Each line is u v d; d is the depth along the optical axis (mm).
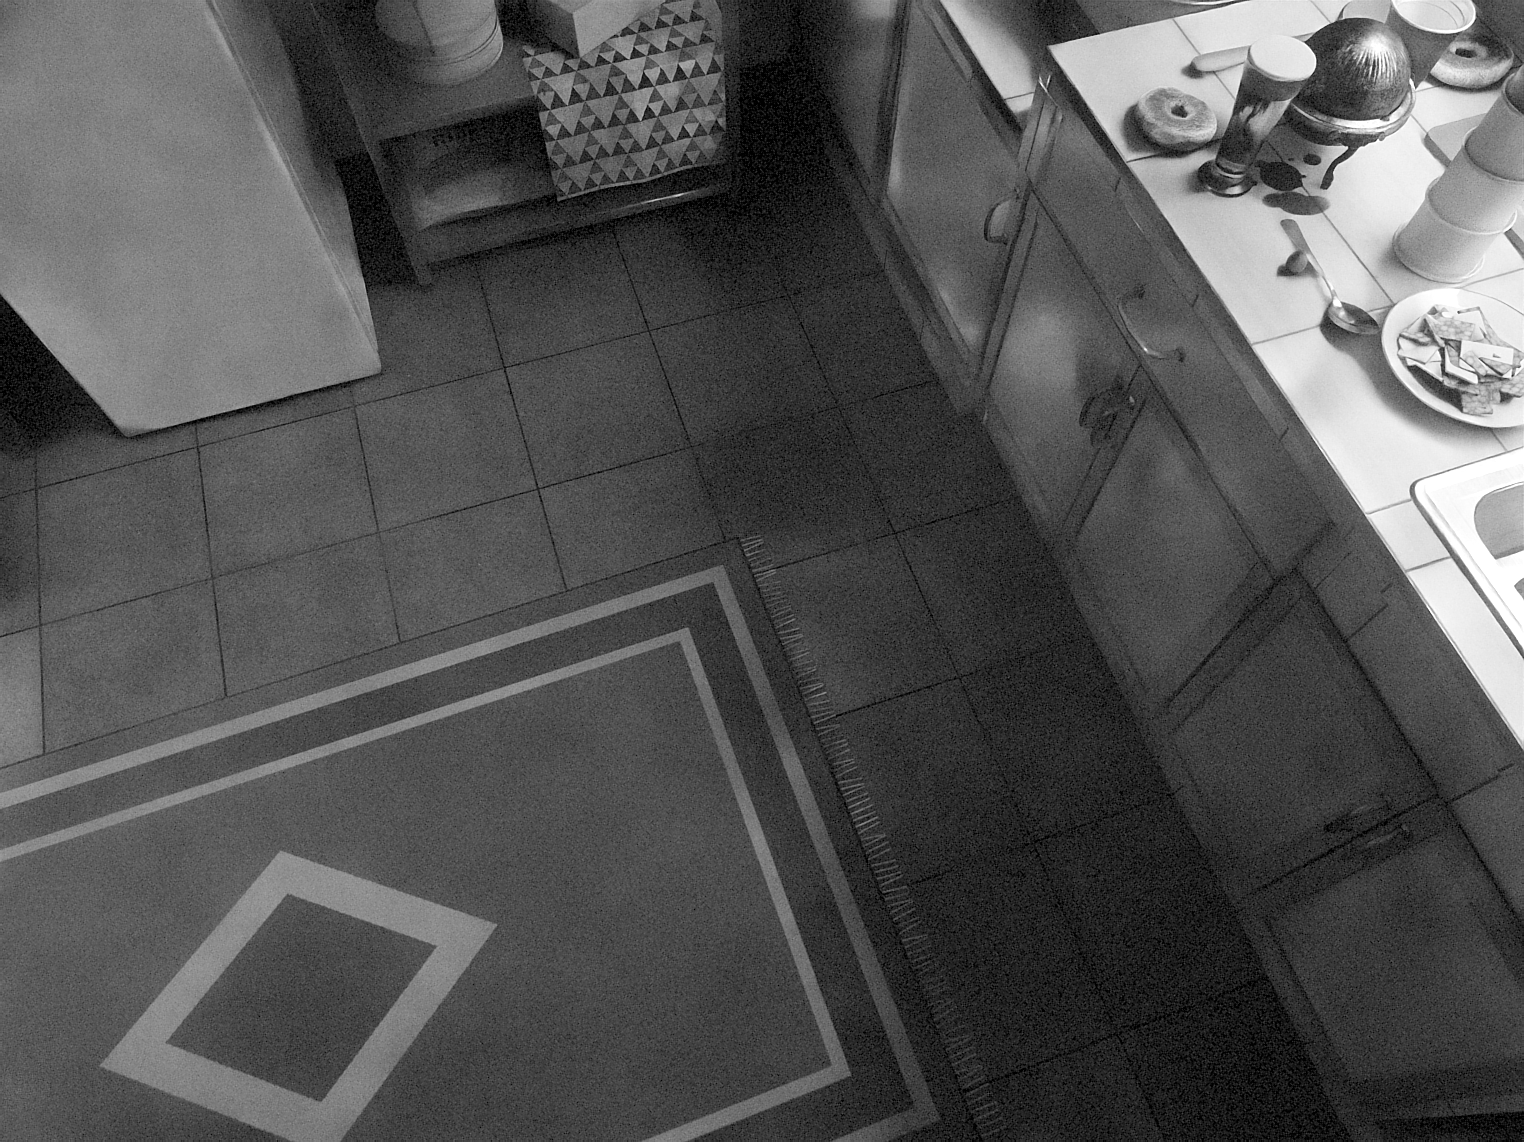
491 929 1701
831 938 1695
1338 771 1327
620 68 2016
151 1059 1614
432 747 1837
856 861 1750
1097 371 1619
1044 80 1489
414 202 2216
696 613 1952
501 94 1986
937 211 2030
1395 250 1287
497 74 2011
